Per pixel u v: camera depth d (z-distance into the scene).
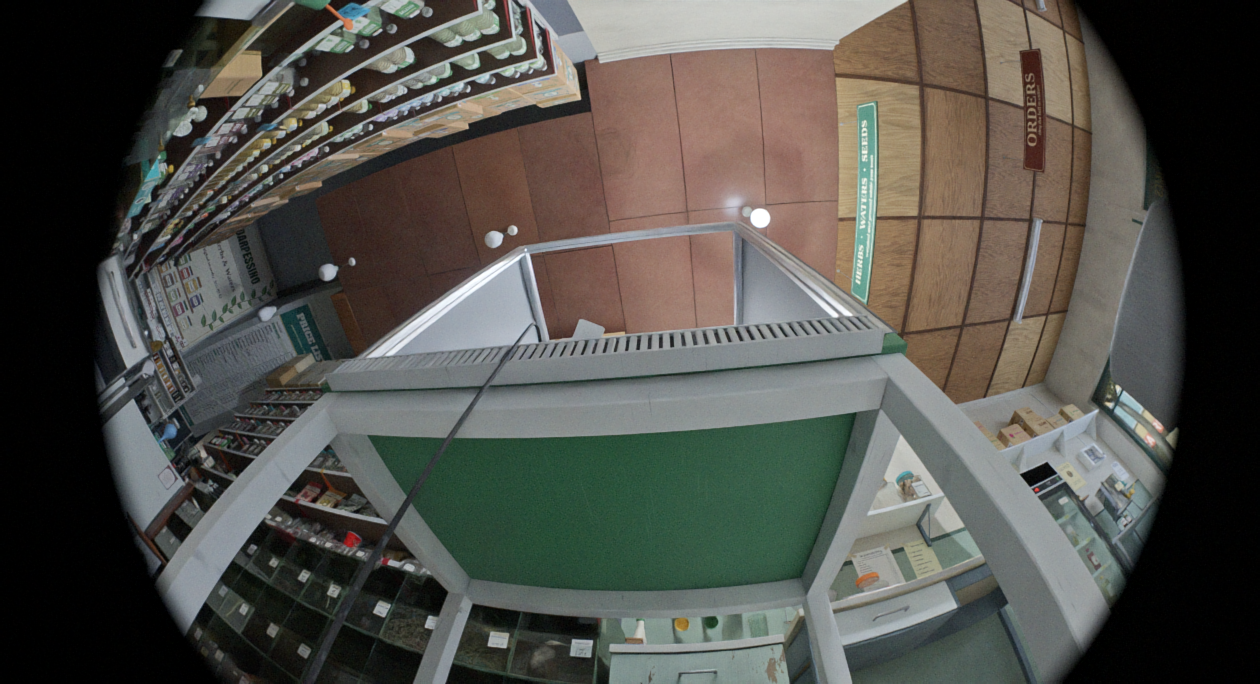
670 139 2.516
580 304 3.165
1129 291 0.405
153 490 1.006
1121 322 0.445
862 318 0.374
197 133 0.636
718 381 0.371
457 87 1.560
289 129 1.123
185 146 0.647
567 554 0.582
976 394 3.443
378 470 0.488
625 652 0.838
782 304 0.857
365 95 1.180
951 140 2.272
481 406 0.378
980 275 2.790
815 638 0.491
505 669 0.794
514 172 2.665
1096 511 1.548
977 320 3.010
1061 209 2.316
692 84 2.321
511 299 1.212
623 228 2.847
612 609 0.604
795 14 1.600
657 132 2.497
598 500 0.501
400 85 1.340
